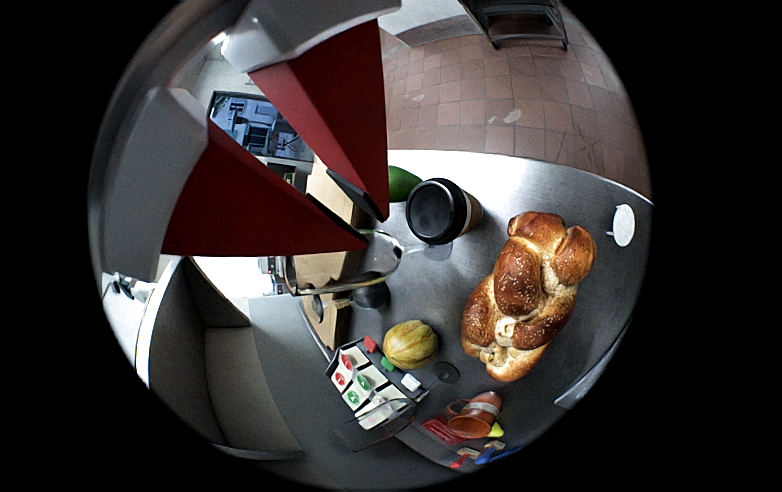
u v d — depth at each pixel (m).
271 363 0.383
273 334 0.517
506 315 0.124
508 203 0.177
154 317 0.090
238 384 0.239
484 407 0.095
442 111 1.178
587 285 0.073
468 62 0.920
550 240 0.102
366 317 0.398
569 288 0.078
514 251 0.129
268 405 0.216
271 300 0.709
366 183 0.054
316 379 0.377
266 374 0.330
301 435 0.148
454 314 0.223
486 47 0.755
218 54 1.158
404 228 0.318
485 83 0.859
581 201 0.095
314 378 0.380
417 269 0.289
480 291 0.163
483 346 0.131
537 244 0.113
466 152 0.225
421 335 0.221
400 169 0.268
